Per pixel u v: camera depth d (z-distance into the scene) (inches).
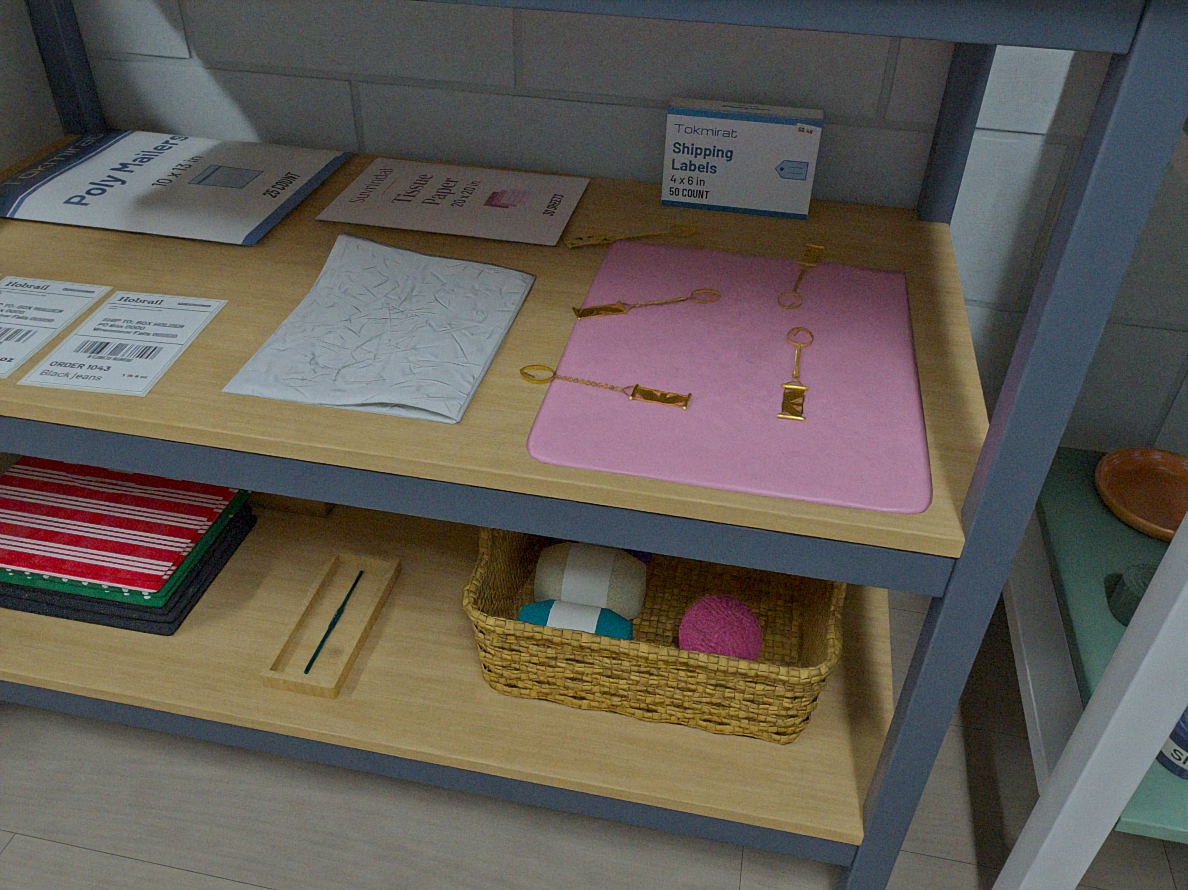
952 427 30.30
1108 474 45.73
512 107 45.08
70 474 44.16
